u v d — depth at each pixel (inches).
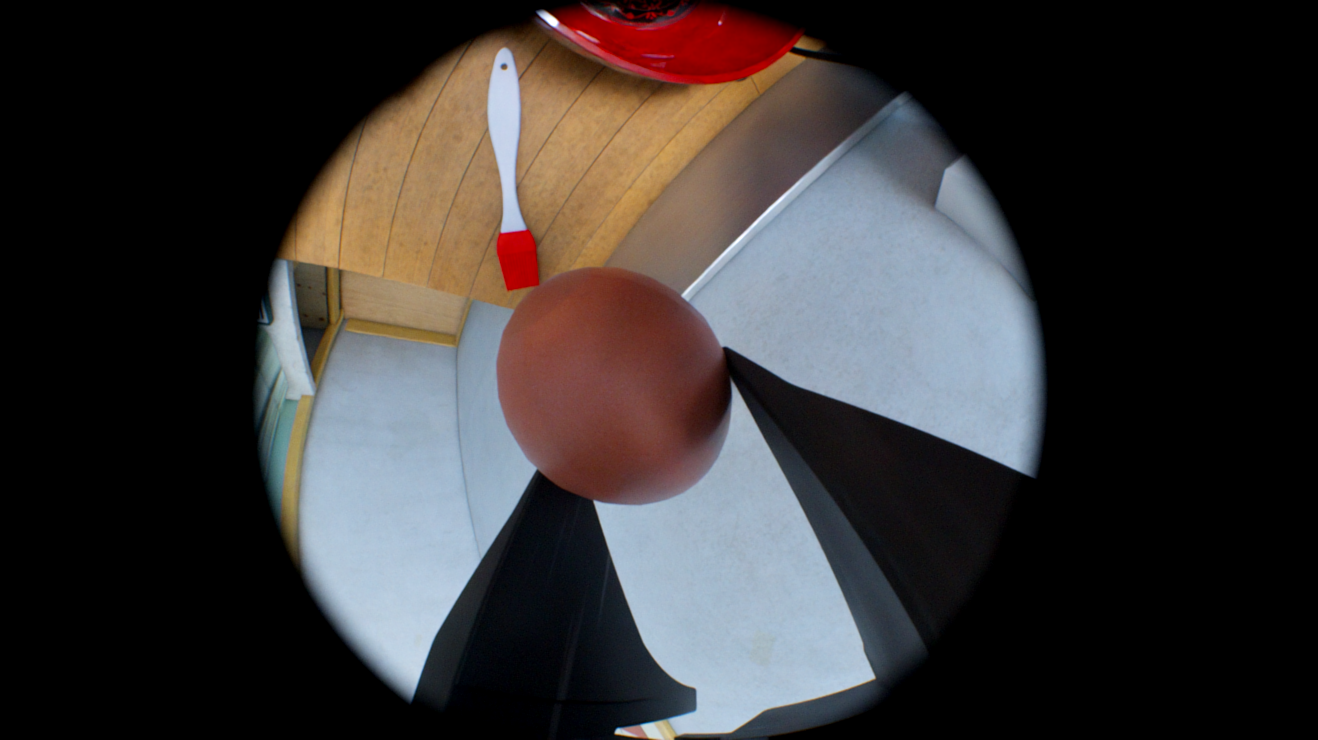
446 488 26.98
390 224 4.90
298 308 16.83
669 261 7.92
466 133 4.17
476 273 7.98
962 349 3.18
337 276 19.59
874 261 4.45
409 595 16.28
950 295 3.31
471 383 28.25
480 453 23.31
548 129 5.12
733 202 6.44
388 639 11.62
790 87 4.85
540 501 2.40
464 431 29.95
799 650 4.41
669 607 7.31
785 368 5.89
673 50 3.62
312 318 19.36
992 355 2.69
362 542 15.82
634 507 8.76
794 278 5.79
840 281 5.02
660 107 5.57
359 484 18.85
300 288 15.58
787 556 5.27
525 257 8.26
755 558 5.80
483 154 4.90
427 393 32.20
